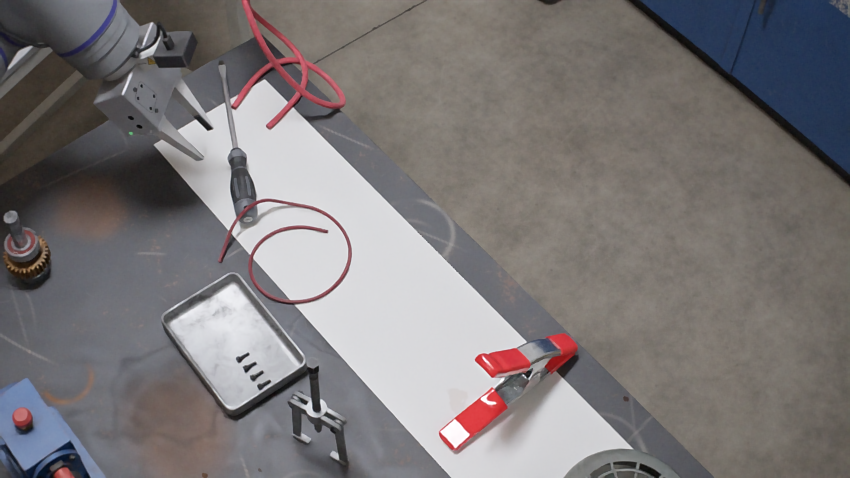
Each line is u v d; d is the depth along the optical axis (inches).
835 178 110.87
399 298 60.69
